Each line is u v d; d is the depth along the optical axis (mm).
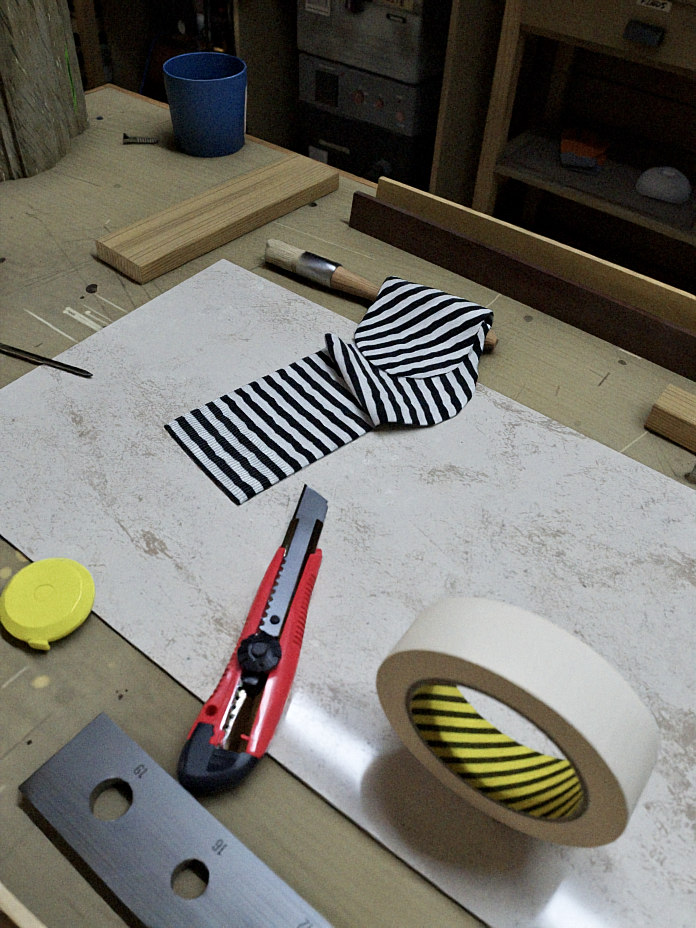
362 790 341
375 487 470
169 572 419
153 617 398
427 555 436
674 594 425
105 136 807
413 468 483
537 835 318
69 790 327
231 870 308
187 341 561
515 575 429
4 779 338
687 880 319
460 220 668
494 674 264
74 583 394
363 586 419
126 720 361
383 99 2012
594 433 518
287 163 739
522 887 315
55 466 469
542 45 2046
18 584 394
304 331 576
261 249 660
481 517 457
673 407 507
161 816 322
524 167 1897
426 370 544
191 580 416
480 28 1755
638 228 2179
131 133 815
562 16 1583
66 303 592
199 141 766
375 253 664
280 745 354
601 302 580
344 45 1977
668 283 2149
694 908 311
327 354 554
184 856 311
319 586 417
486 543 444
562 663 266
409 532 447
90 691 370
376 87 2004
